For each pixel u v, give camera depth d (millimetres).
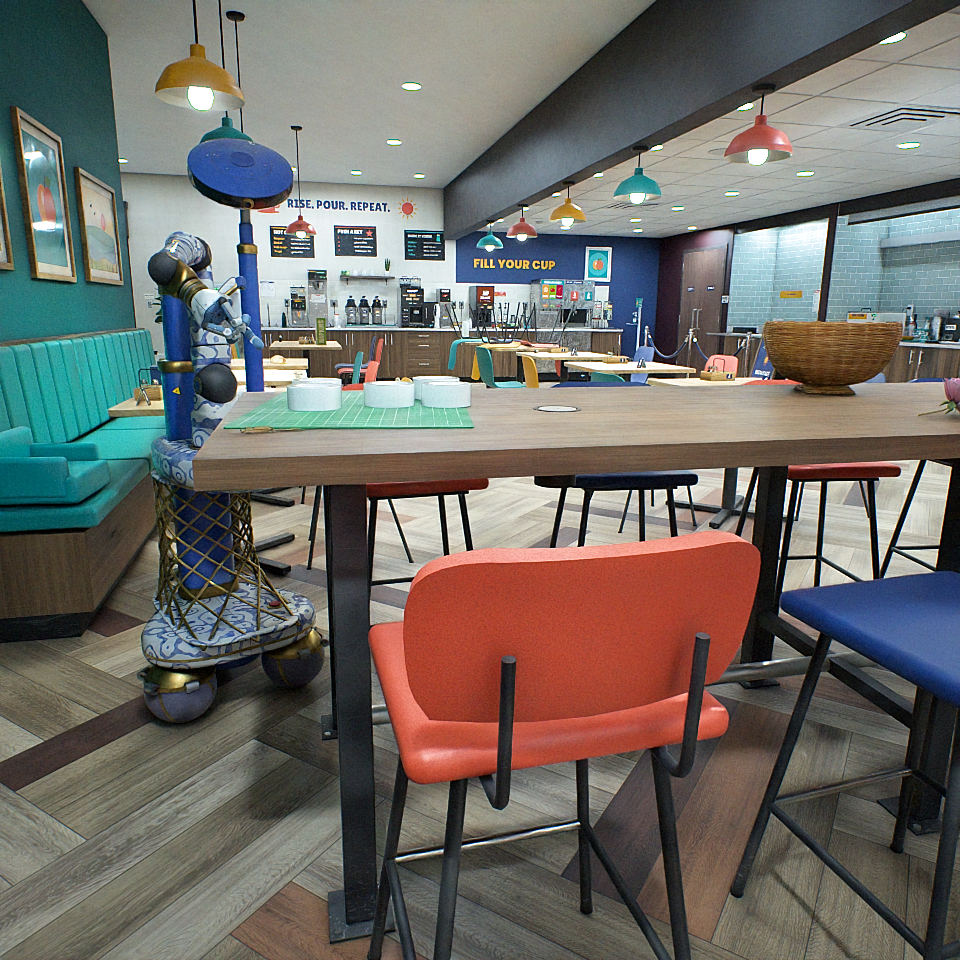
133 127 7918
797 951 1320
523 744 825
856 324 1830
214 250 11039
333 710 1971
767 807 1375
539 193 7076
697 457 1211
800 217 9095
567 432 1296
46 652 2433
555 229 11502
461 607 729
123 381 4660
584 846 1334
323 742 1943
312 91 6544
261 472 1051
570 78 6038
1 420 2802
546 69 5884
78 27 4561
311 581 3095
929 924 1052
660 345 12805
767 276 10749
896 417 1534
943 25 3284
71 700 2138
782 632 2118
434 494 2134
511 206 7966
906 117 4742
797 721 1319
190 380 2088
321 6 4711
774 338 1970
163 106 7082
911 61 3753
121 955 1297
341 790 1297
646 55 4716
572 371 12112
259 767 1834
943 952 1056
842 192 7761
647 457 1190
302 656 2117
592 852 1557
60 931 1346
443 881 873
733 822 1654
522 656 757
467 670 758
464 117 7365
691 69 4187
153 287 10957
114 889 1445
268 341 11156
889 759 1895
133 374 4941
